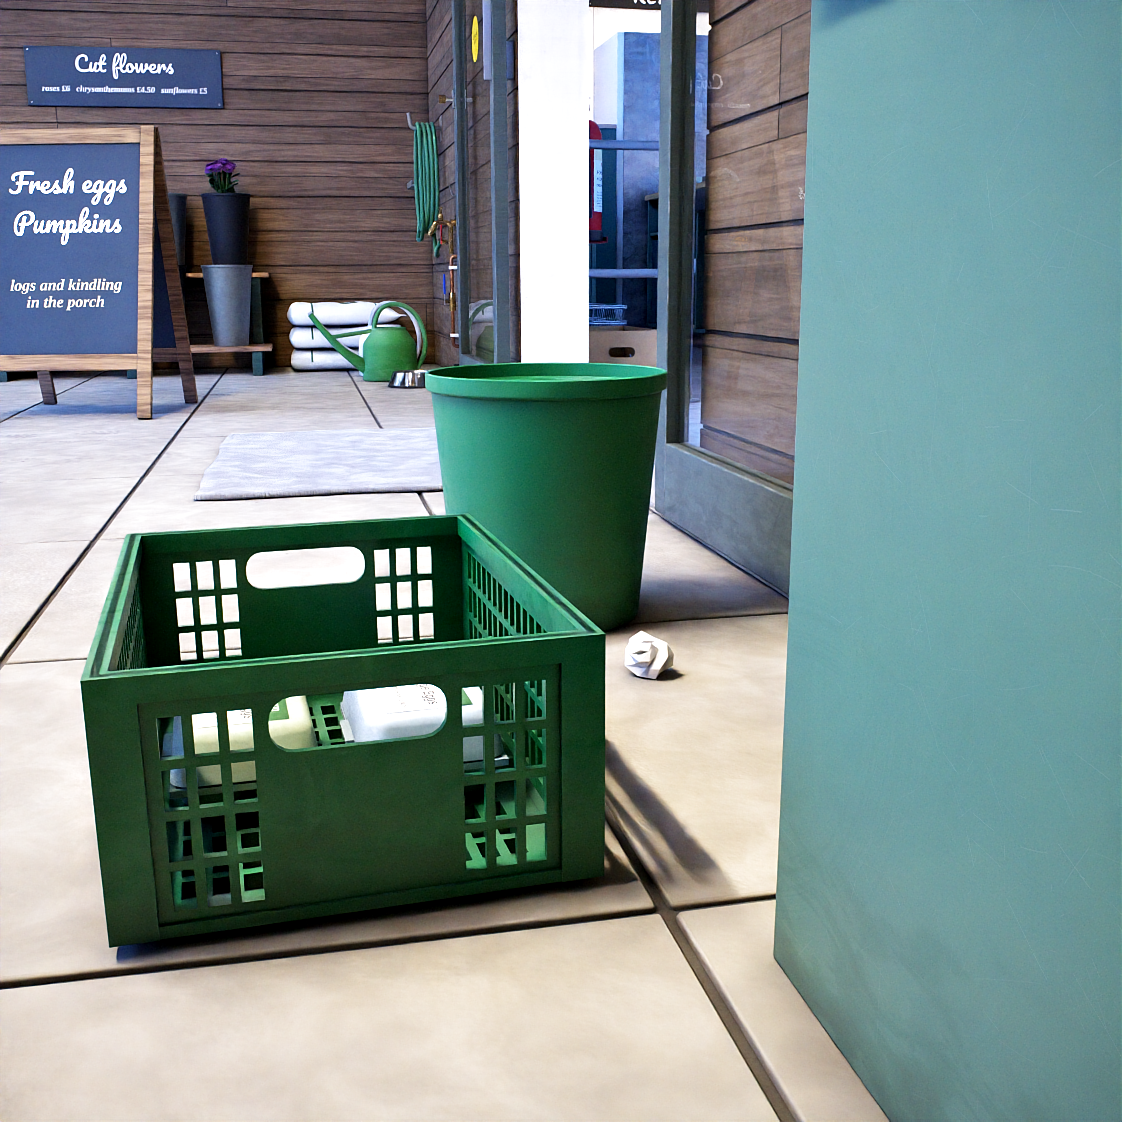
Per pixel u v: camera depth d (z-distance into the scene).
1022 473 0.415
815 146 0.564
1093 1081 0.392
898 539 0.506
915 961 0.510
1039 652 0.411
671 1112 0.551
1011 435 0.420
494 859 0.736
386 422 3.261
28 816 0.859
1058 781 0.404
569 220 3.363
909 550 0.497
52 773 0.935
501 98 3.231
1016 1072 0.437
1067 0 0.375
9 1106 0.553
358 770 0.697
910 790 0.507
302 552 1.699
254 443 2.767
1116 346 0.363
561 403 1.203
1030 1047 0.427
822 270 0.565
